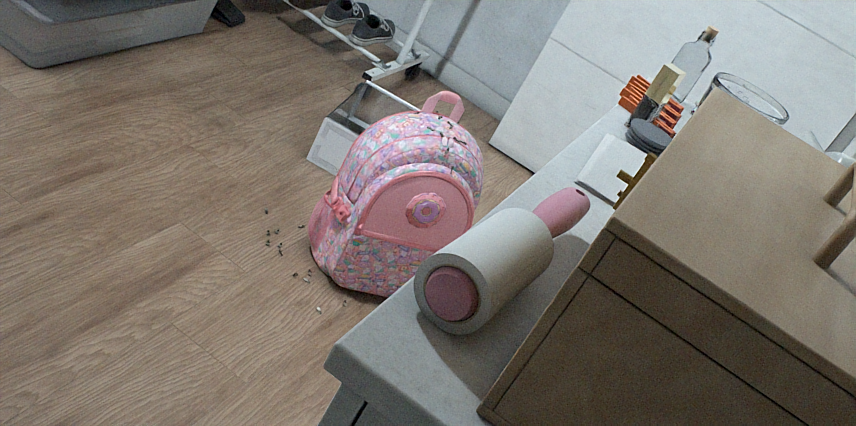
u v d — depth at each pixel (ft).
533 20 9.946
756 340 1.367
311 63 9.518
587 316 1.480
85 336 5.273
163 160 6.995
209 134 7.572
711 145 1.896
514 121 9.565
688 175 1.695
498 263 1.775
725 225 1.576
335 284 6.684
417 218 6.340
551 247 1.981
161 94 7.749
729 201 1.679
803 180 1.978
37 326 5.179
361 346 1.652
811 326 1.398
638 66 8.835
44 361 5.006
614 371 1.490
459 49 10.444
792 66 8.258
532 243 1.907
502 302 1.783
